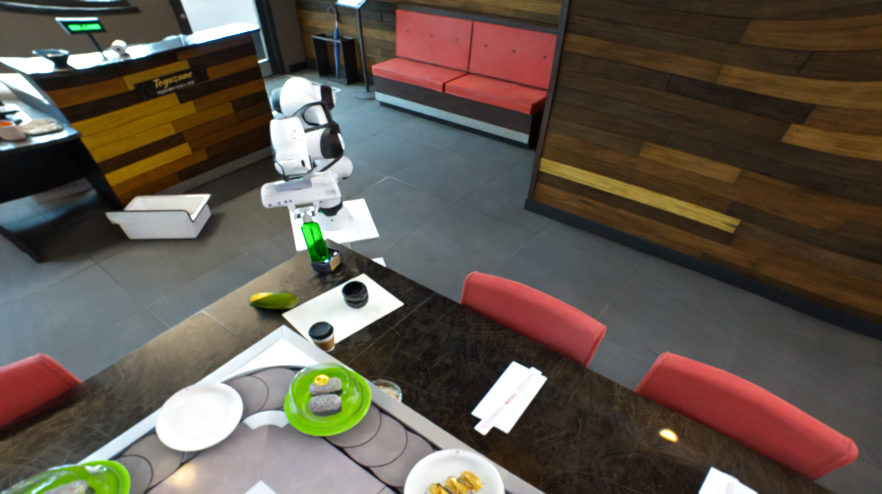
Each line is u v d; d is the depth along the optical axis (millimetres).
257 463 760
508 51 3576
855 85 1677
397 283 1539
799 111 1804
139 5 3718
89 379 1233
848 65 1657
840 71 1674
